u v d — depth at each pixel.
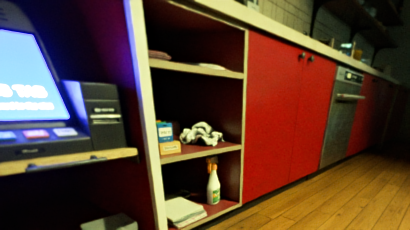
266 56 1.021
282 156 1.391
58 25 0.750
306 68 1.300
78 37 0.712
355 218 1.433
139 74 0.622
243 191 1.195
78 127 0.635
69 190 1.121
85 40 0.697
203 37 0.998
